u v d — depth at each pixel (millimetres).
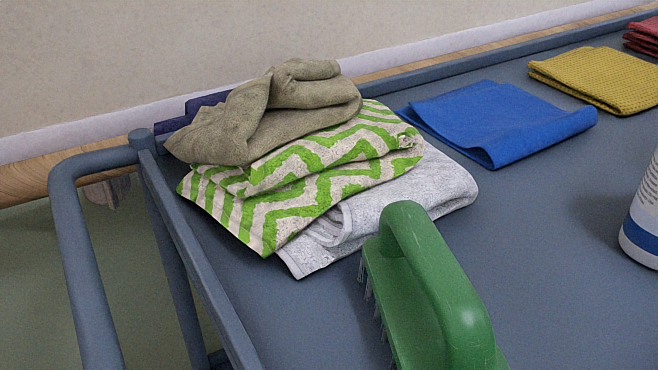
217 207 442
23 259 674
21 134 592
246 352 324
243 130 428
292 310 377
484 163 525
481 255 420
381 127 453
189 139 472
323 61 466
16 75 562
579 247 426
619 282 394
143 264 772
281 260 419
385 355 344
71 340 778
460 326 264
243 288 395
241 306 381
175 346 893
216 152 441
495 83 673
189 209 476
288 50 710
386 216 342
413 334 312
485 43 883
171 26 617
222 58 669
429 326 317
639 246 402
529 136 532
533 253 421
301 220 406
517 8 885
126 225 724
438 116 598
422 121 599
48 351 768
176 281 638
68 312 750
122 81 621
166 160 544
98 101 619
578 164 526
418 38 812
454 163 465
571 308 374
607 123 594
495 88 656
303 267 397
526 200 479
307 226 421
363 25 749
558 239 435
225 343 358
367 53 774
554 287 391
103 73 606
